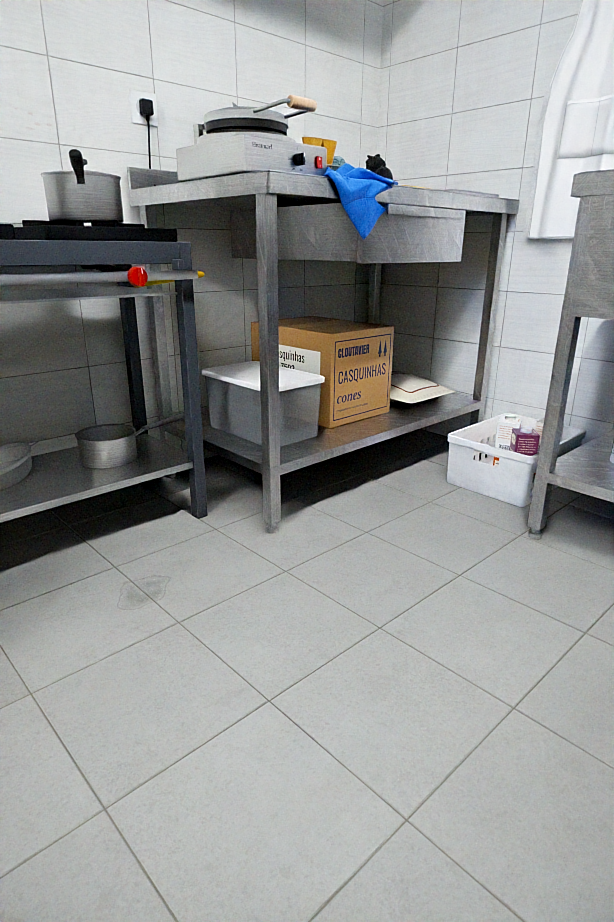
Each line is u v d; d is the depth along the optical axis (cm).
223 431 177.8
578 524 162.8
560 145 176.4
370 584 133.1
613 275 123.2
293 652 110.6
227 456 162.6
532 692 100.9
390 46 215.0
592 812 79.4
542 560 143.8
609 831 76.9
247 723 94.0
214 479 193.0
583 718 95.4
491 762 87.1
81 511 169.1
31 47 141.6
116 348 177.2
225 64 177.2
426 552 147.3
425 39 204.3
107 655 109.5
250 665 107.1
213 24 171.3
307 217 159.0
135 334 170.6
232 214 182.6
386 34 215.0
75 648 111.3
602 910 67.7
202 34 169.8
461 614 122.4
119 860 72.9
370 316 244.6
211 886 70.0
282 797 81.4
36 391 164.1
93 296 129.4
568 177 178.2
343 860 73.0
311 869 72.0
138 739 90.8
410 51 209.6
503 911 67.5
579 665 107.5
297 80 196.4
